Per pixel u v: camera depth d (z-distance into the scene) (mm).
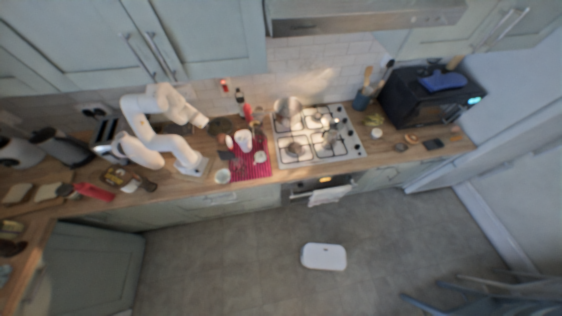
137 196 974
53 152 947
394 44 797
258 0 532
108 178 929
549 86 870
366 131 1244
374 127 1265
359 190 1736
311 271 1565
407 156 1140
